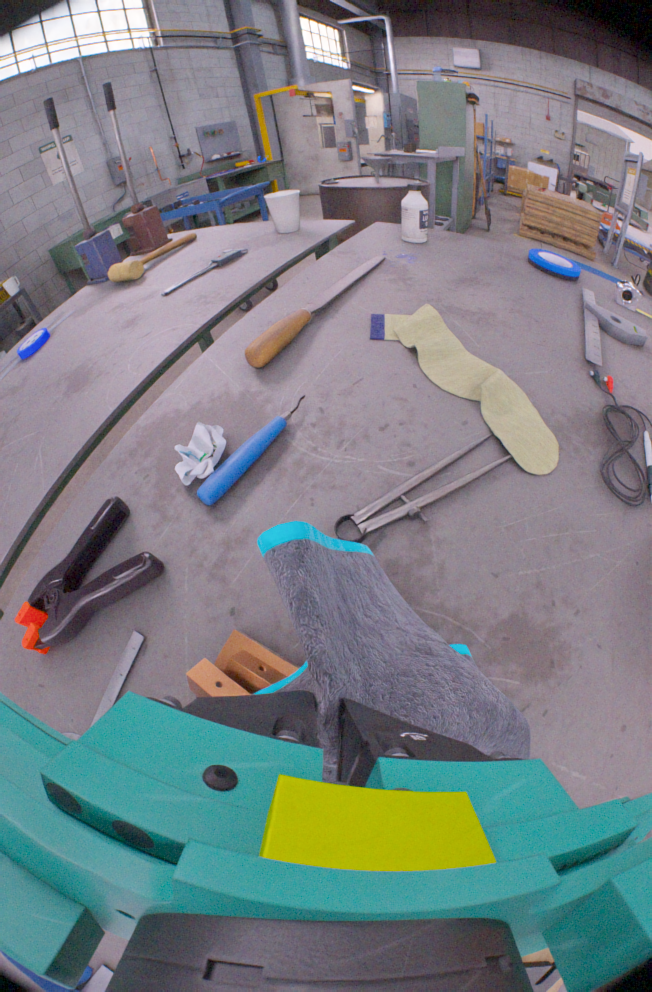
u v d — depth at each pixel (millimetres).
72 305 719
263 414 350
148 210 736
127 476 332
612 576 219
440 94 1428
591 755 154
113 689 219
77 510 319
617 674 180
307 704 99
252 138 3400
